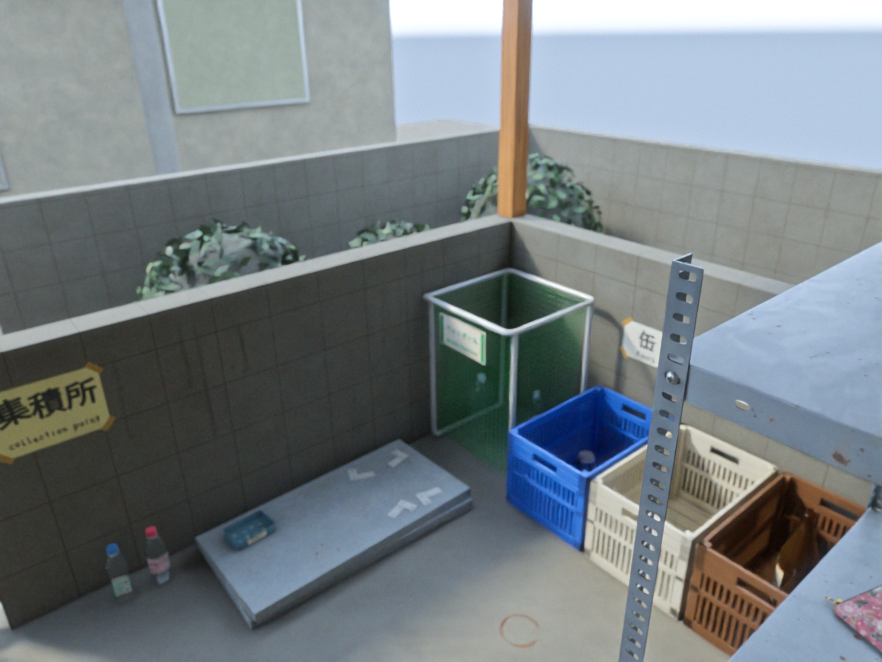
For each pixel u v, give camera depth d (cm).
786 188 369.7
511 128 288.6
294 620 214.6
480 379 286.1
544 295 298.8
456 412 318.5
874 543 134.5
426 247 274.3
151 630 211.9
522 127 290.2
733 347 64.6
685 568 203.5
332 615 216.2
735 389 58.7
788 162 365.1
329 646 205.4
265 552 231.6
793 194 367.7
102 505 219.3
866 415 53.3
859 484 212.8
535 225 293.1
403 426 298.3
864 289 77.8
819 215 360.3
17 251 314.1
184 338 219.6
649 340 260.8
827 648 112.3
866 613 116.8
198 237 327.4
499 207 307.9
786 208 372.7
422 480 266.7
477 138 474.1
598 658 200.1
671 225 431.7
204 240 303.9
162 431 224.8
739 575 188.7
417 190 454.3
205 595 224.6
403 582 228.5
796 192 366.2
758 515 222.1
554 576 229.9
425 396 301.4
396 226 407.0
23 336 195.3
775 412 56.3
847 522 215.3
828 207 355.7
